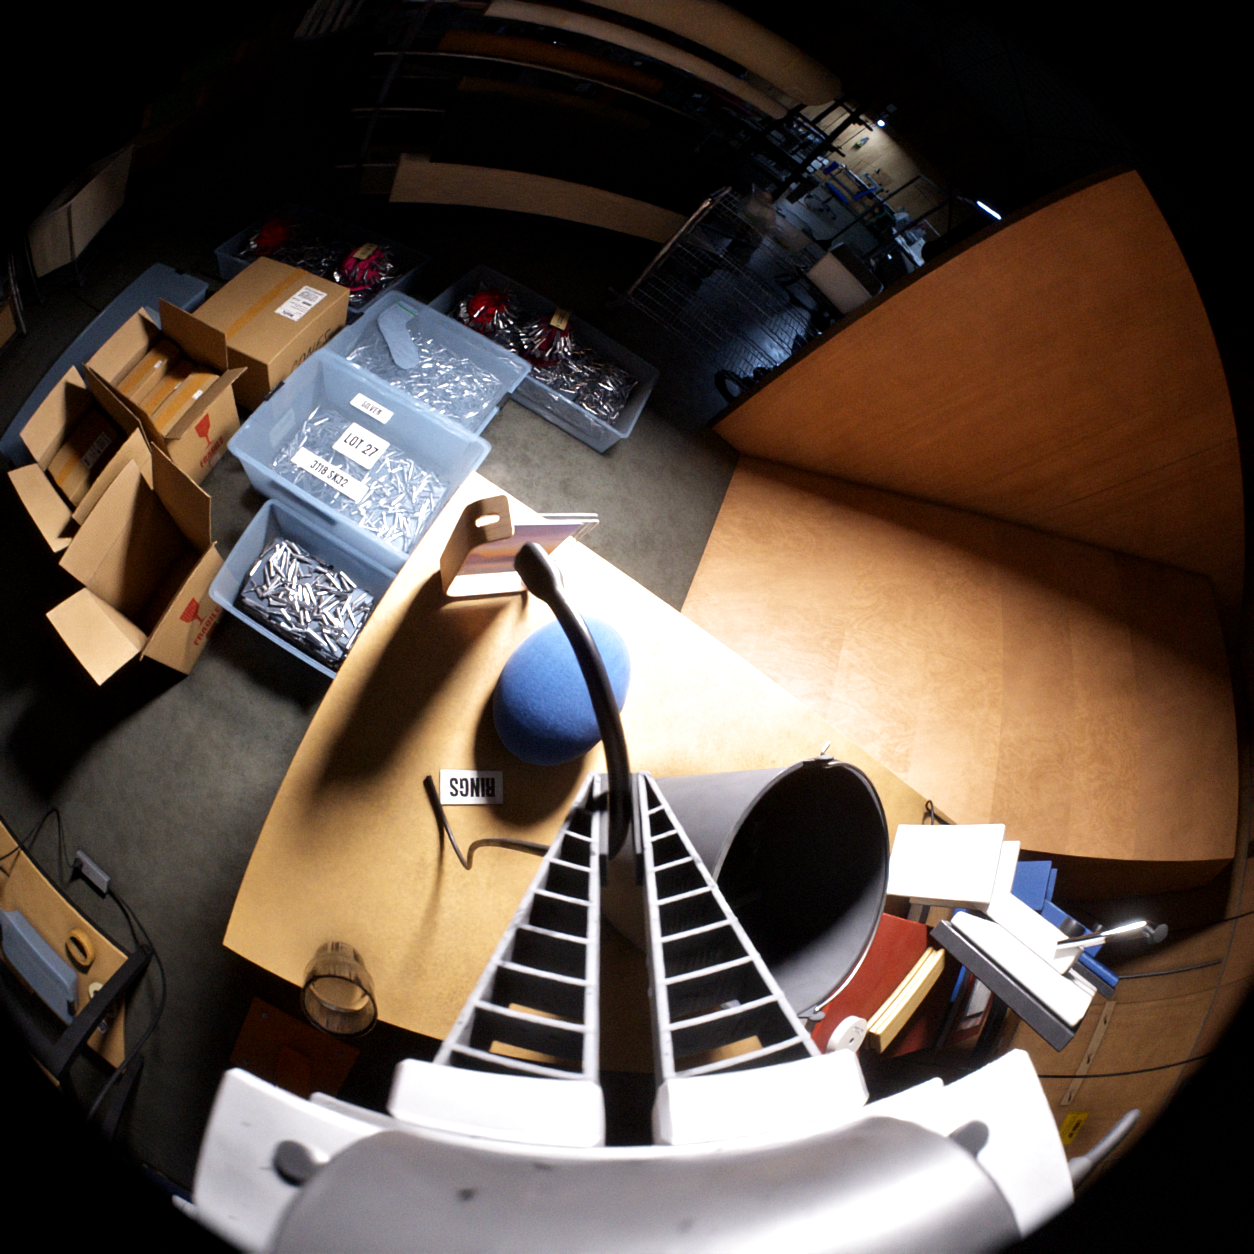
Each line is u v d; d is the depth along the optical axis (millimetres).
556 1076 51
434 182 1291
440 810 517
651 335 2125
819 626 1739
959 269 1003
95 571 611
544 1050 67
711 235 2797
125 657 623
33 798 530
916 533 1863
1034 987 318
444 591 550
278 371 1034
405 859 488
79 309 628
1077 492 1404
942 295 1127
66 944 385
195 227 969
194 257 996
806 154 3370
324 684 1190
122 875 701
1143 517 1219
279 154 1195
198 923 811
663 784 602
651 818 117
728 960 83
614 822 127
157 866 788
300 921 404
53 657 685
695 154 1488
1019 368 1172
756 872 656
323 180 1353
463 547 453
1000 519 1784
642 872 107
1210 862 591
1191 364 532
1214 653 930
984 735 1375
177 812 874
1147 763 999
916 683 1548
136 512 691
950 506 1892
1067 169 2153
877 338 1416
